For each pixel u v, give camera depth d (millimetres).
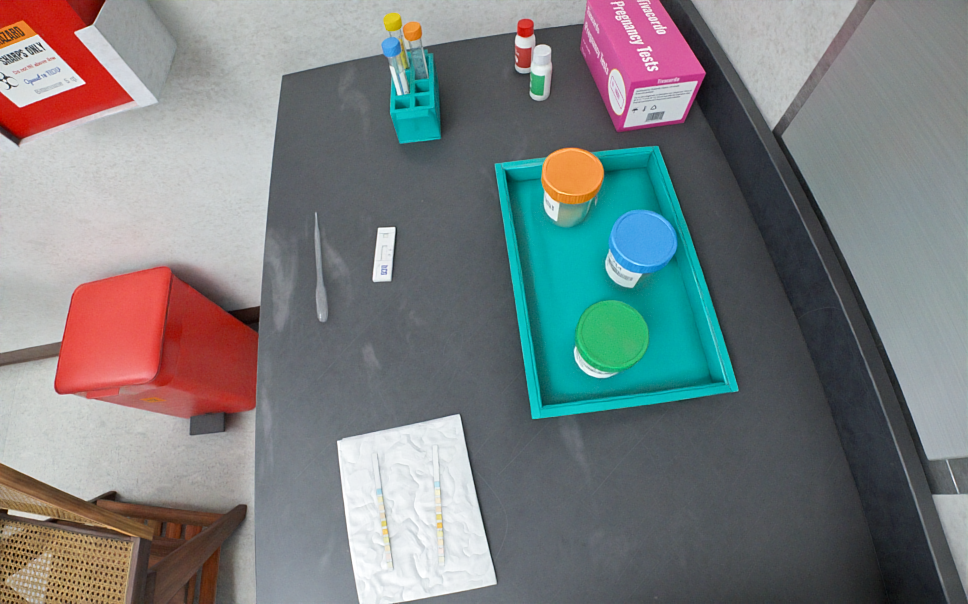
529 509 397
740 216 491
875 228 322
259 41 601
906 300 302
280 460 431
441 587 375
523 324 432
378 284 496
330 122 599
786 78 418
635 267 403
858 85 309
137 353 952
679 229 458
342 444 429
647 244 404
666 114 530
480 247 503
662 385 425
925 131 260
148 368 941
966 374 257
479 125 572
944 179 254
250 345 1404
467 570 378
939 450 282
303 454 432
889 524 332
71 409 1443
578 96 579
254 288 1305
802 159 393
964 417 260
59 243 938
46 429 1422
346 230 527
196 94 662
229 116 717
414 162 558
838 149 345
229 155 800
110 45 438
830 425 397
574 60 607
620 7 527
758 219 479
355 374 459
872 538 352
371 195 544
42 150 686
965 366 257
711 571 362
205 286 1248
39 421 1436
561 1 612
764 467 390
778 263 456
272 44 610
